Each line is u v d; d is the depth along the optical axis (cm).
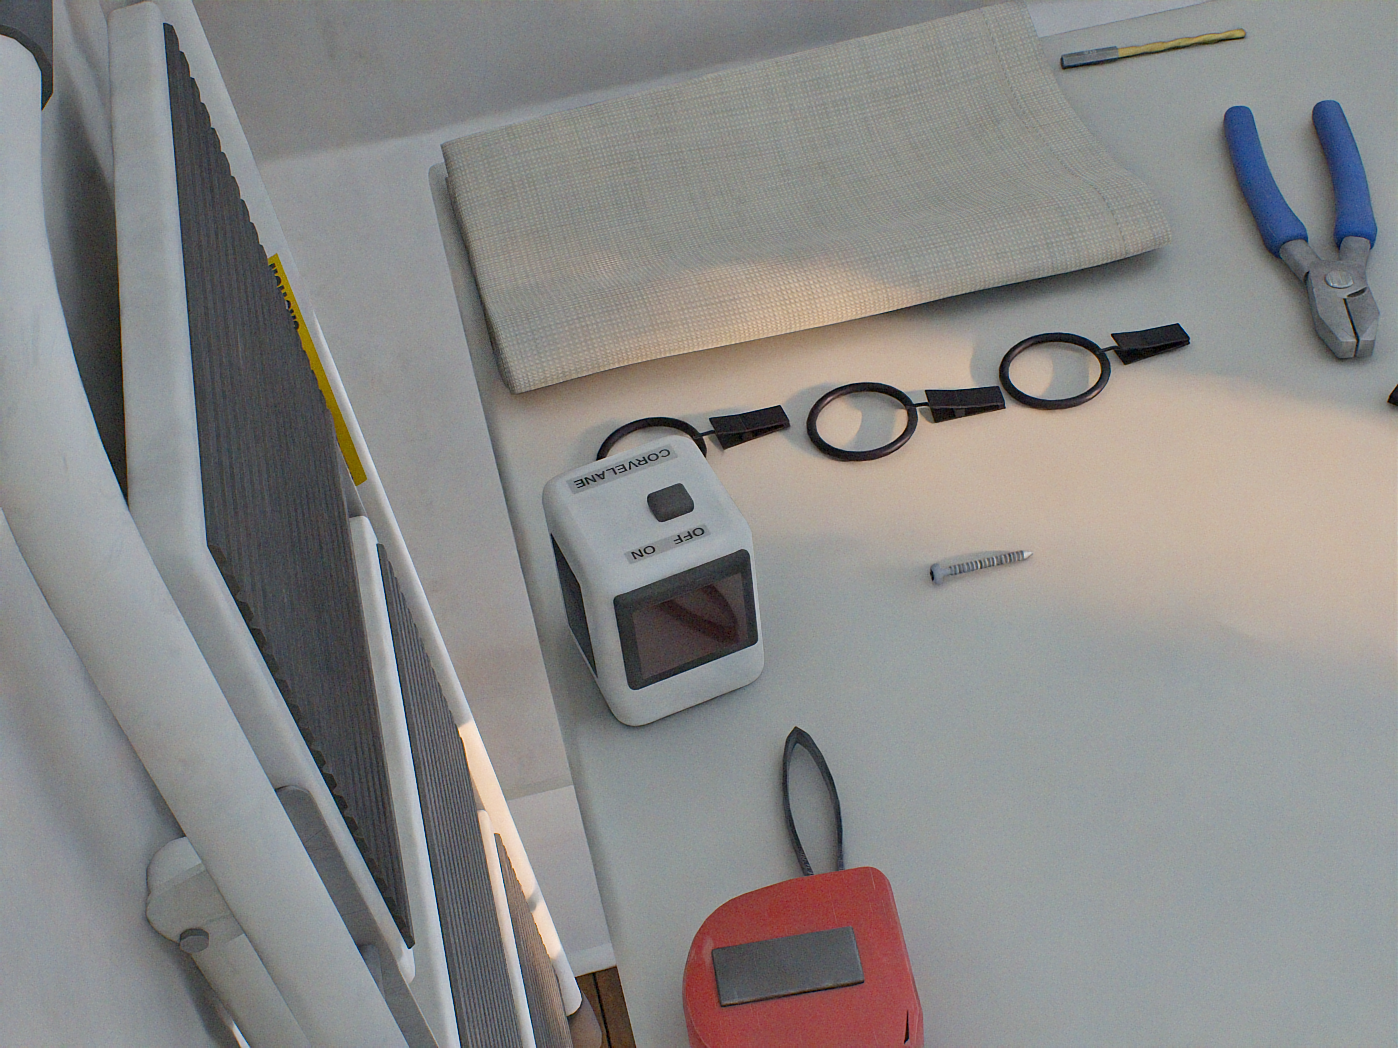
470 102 101.1
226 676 58.3
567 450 82.8
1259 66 98.2
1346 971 62.6
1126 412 81.5
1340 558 74.9
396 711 88.3
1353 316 82.5
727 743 71.1
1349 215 86.9
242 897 54.4
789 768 70.1
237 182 89.2
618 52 101.2
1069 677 71.9
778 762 70.3
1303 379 82.0
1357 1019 61.4
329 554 78.1
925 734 70.6
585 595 68.4
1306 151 93.0
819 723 71.4
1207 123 95.2
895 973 59.8
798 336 86.7
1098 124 96.0
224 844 52.6
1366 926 63.7
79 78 81.7
